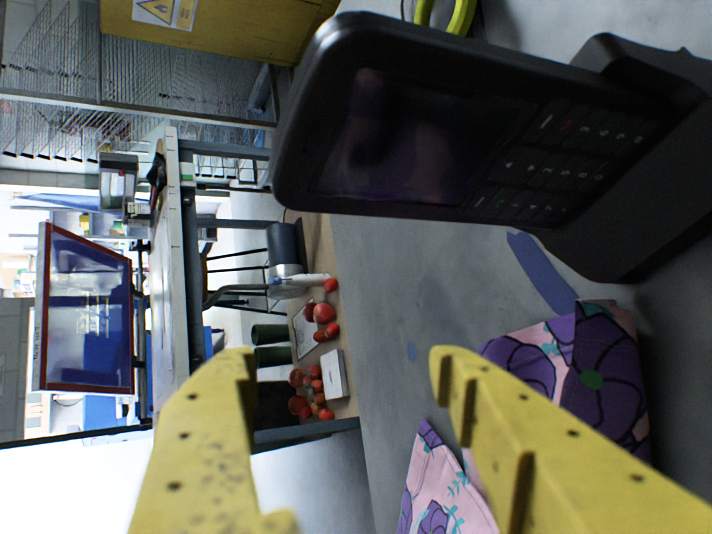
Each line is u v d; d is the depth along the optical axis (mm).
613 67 158
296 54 2716
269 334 2721
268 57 2704
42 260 1790
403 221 384
